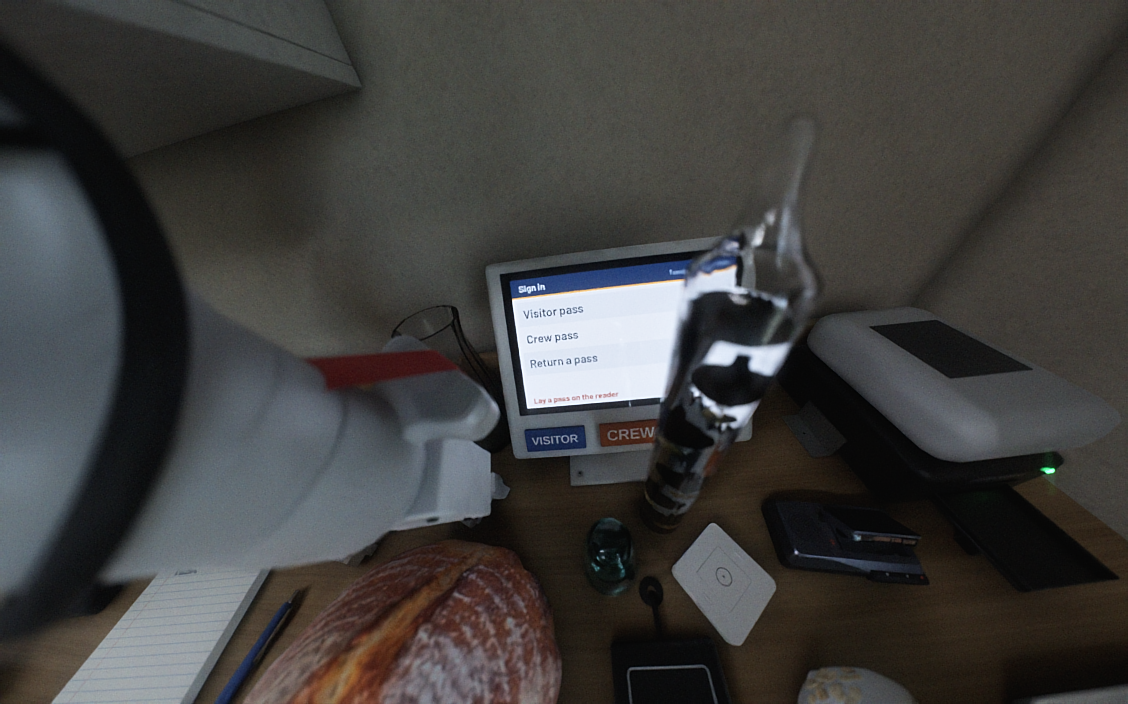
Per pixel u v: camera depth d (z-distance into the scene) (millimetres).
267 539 69
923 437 193
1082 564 159
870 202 288
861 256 334
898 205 289
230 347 60
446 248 326
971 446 169
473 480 172
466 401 122
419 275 350
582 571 232
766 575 200
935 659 159
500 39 204
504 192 285
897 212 295
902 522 222
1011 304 281
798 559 201
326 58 183
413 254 330
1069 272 237
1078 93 213
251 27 135
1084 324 231
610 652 183
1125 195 200
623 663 176
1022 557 169
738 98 230
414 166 265
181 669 192
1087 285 227
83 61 103
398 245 322
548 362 253
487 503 188
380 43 203
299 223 299
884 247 325
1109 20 180
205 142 241
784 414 329
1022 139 240
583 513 271
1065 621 158
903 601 183
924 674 155
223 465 55
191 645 204
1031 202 256
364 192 280
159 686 184
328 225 302
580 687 176
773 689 163
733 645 182
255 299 369
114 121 163
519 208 296
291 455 69
